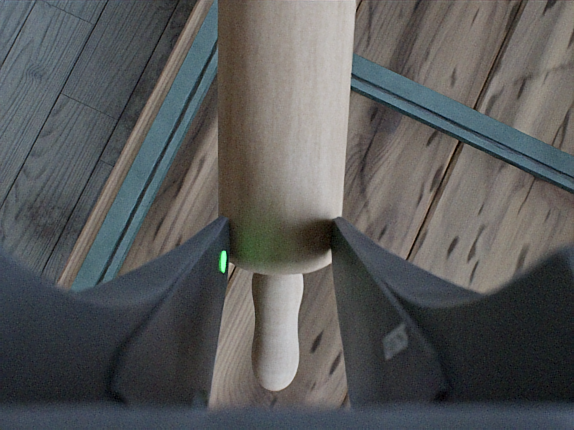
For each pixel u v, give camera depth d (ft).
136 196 1.518
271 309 0.531
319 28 0.424
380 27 1.619
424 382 0.207
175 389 0.281
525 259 1.585
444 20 1.631
